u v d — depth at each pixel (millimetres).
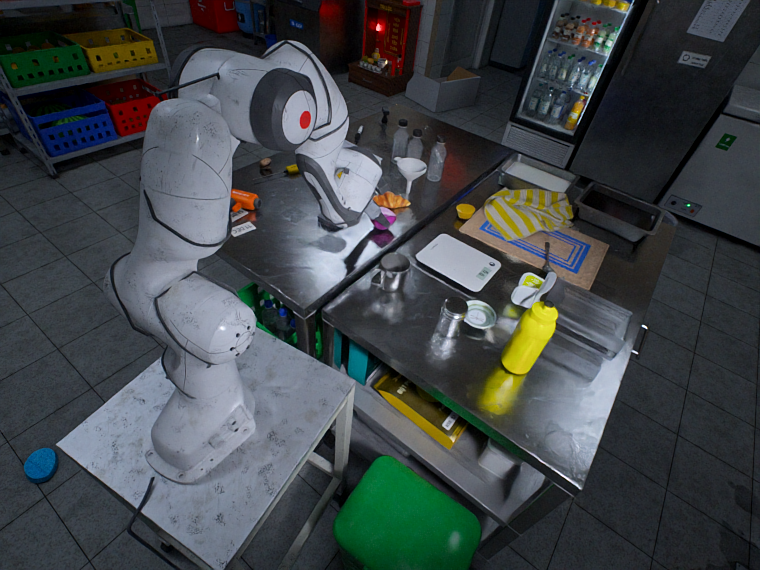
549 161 3520
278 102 488
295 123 512
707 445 1776
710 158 2805
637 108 2820
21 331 1824
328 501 1269
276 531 1371
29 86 2377
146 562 1274
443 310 963
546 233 1377
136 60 2767
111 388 1675
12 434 1505
